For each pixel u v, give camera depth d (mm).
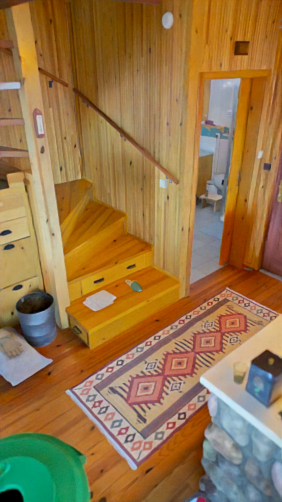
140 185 3447
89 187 3976
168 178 3049
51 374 2727
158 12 2629
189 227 3219
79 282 3167
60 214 3252
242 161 3610
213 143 6093
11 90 3435
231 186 3688
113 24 3037
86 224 3602
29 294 3062
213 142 6086
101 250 3570
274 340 1757
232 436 1586
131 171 3494
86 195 4100
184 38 2521
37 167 2473
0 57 3271
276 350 1696
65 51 3633
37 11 3340
